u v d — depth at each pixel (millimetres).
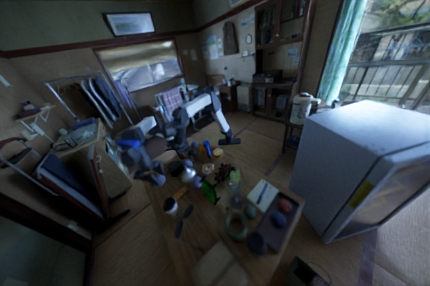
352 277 808
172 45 3102
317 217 960
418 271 777
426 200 1043
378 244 899
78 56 2161
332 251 917
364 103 840
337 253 904
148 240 1217
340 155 677
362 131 643
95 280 1054
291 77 2199
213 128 2728
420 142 529
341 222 764
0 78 1412
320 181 853
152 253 1126
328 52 1718
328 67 1785
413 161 491
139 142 558
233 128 2563
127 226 1369
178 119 604
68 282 934
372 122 681
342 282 800
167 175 886
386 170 506
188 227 588
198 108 688
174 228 597
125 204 1604
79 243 1165
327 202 834
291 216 538
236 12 2380
